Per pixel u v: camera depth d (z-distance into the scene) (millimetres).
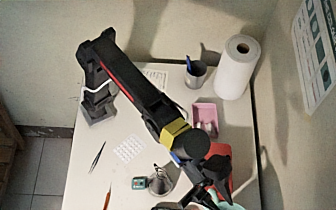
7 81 1636
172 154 828
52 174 2009
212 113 1340
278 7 1200
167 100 833
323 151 838
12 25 1330
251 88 1467
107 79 1063
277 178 1120
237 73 1233
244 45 1230
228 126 1323
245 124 1332
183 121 819
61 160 2050
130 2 1225
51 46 1425
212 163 790
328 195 804
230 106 1363
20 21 1312
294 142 1006
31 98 1754
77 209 1144
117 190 1182
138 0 1217
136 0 1217
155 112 820
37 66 1537
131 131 1285
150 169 1224
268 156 1215
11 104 1805
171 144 793
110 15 1278
